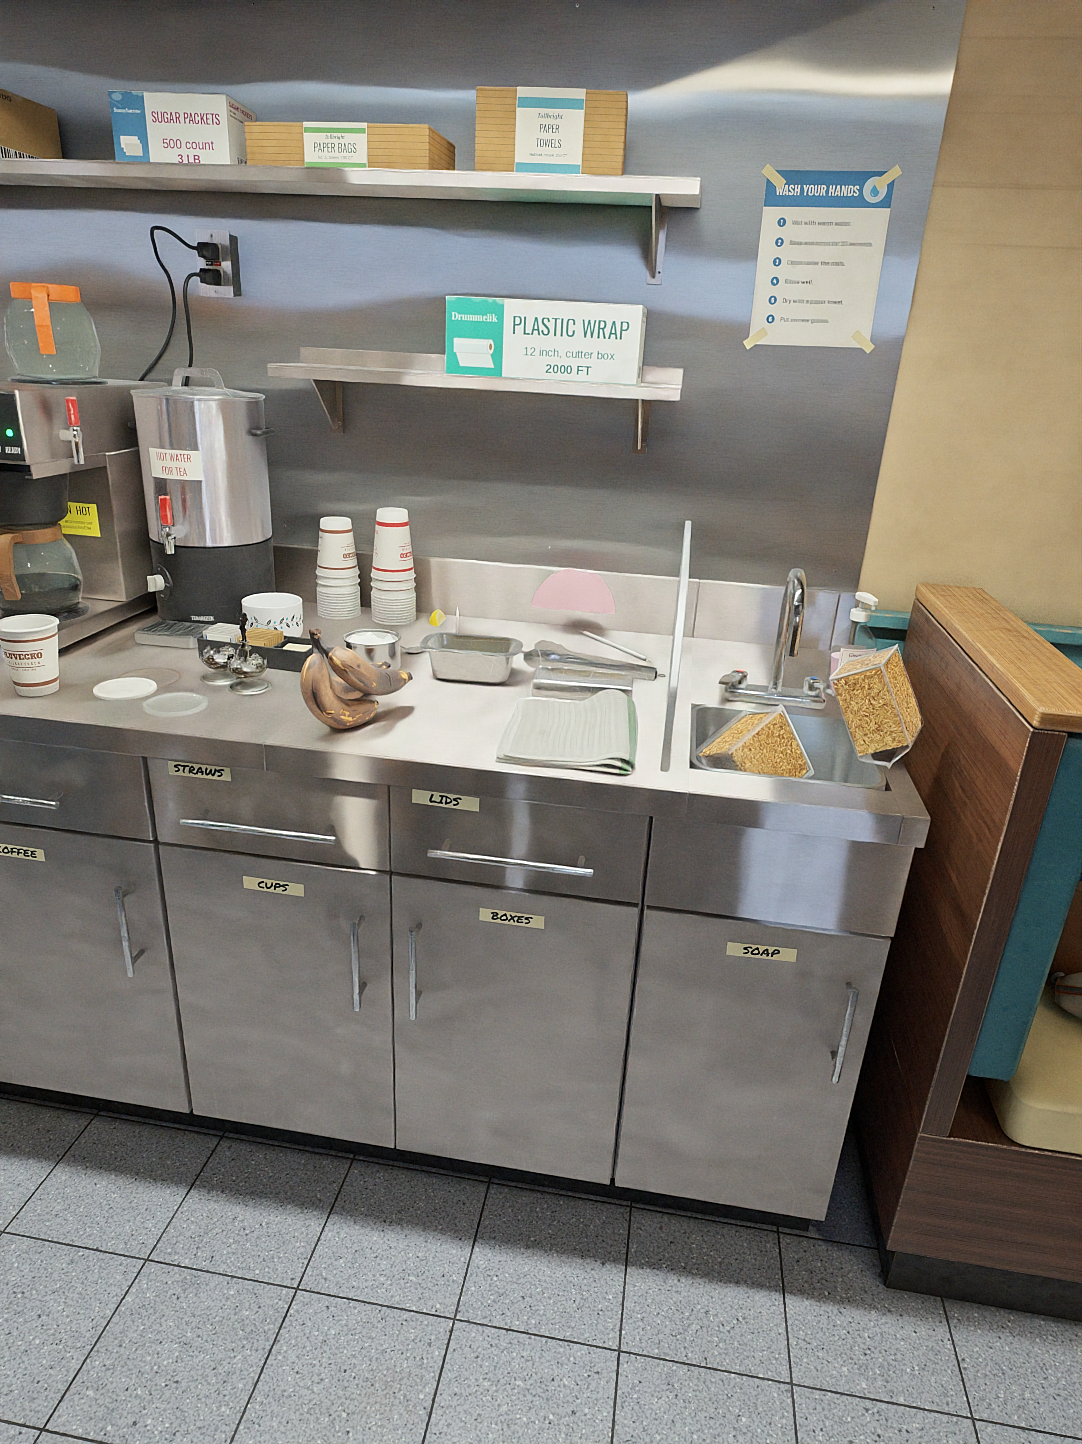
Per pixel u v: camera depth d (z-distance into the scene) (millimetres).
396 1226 1616
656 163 1606
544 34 1561
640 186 1385
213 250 1711
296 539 1974
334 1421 1320
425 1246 1583
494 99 1444
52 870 1490
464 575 1927
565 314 1575
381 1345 1423
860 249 1605
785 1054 1399
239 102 1673
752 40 1519
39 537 1592
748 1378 1405
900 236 1590
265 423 1889
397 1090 1553
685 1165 1515
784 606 1496
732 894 1308
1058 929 1249
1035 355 1629
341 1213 1634
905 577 1808
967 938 1289
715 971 1362
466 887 1375
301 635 1780
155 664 1585
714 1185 1522
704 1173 1515
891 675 1314
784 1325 1485
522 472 1845
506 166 1478
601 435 1794
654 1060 1443
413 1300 1493
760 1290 1539
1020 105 1498
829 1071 1398
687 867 1303
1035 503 1721
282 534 1975
